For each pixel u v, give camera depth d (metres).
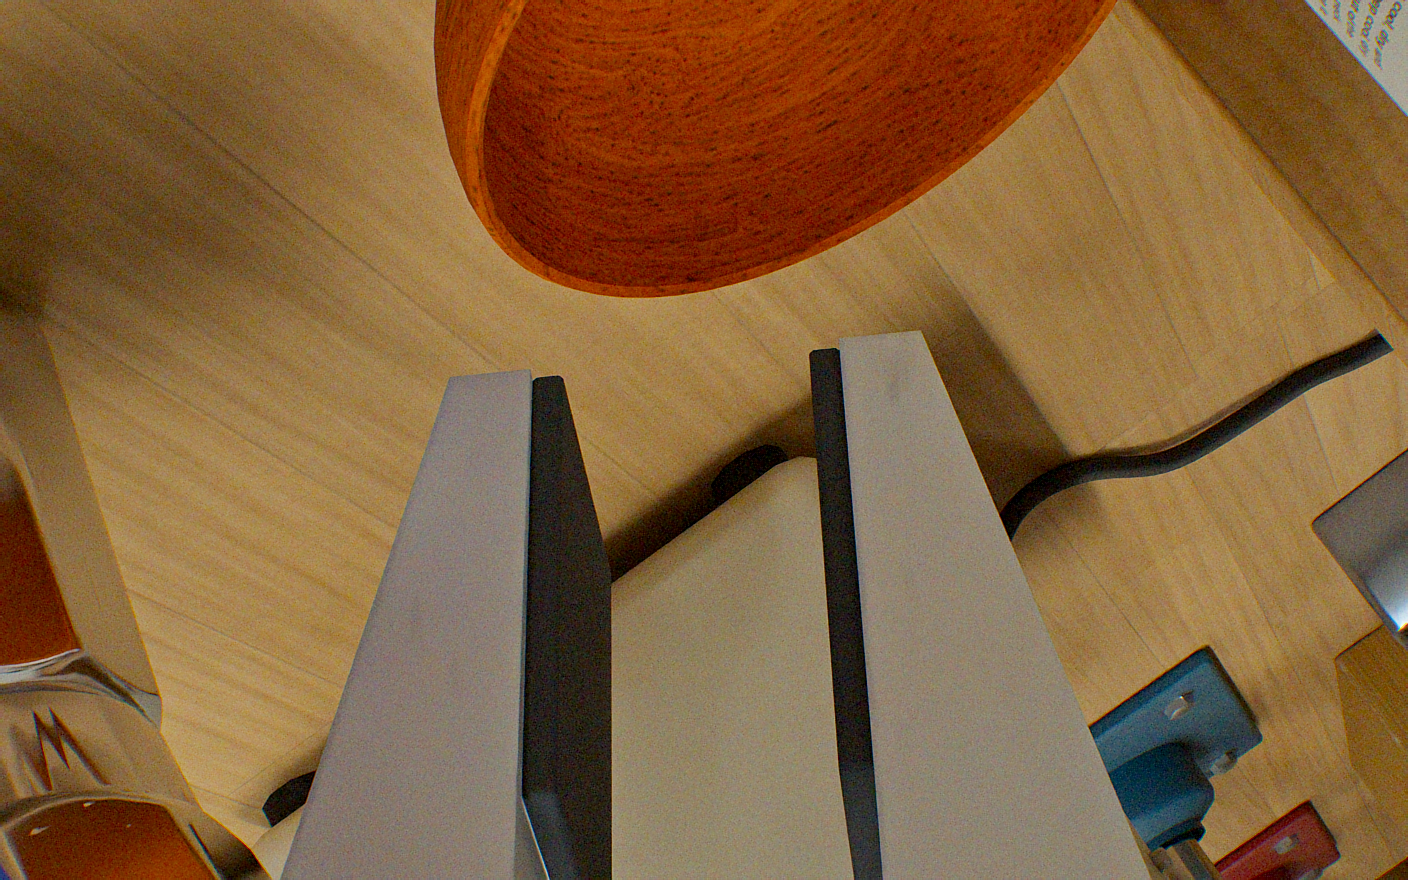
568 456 0.156
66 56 0.356
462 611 0.144
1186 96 0.468
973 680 0.136
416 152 0.418
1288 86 0.444
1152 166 0.564
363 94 0.398
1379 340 0.721
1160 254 0.604
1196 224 0.601
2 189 0.371
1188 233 0.603
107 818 0.322
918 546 0.143
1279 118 0.442
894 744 0.134
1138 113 0.540
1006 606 0.139
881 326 0.558
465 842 0.133
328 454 0.480
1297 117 0.441
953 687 0.136
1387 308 0.425
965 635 0.138
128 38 0.360
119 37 0.358
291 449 0.472
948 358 0.589
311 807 0.136
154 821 0.326
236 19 0.368
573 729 0.146
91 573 0.361
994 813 0.130
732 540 0.555
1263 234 0.627
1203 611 0.857
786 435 0.577
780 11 0.404
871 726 0.135
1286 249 0.642
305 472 0.481
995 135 0.402
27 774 0.322
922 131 0.405
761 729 0.539
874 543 0.144
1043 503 0.696
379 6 0.383
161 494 0.461
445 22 0.330
